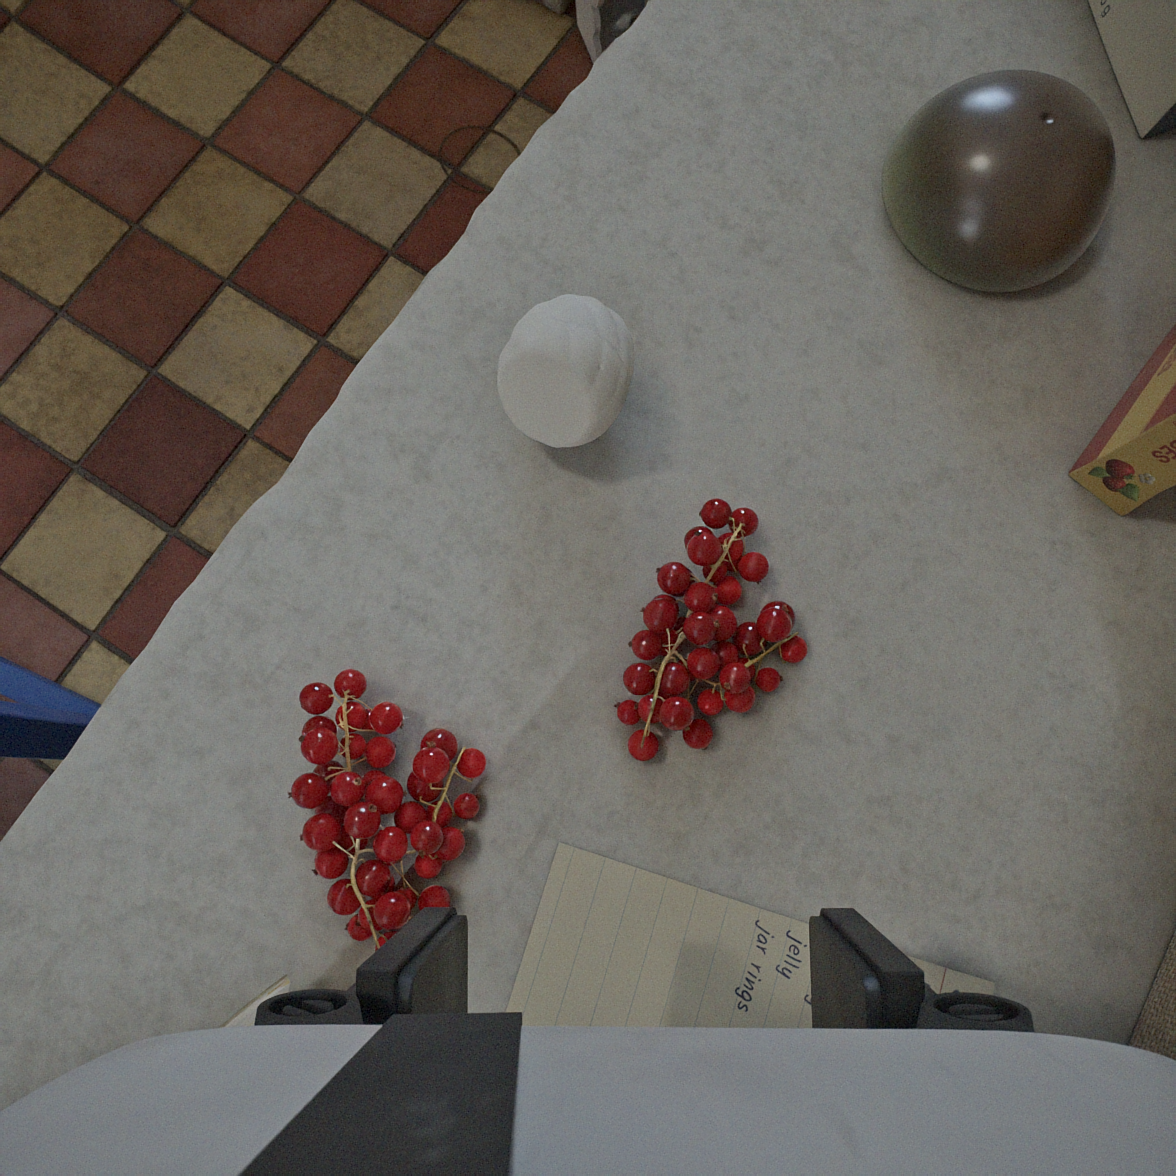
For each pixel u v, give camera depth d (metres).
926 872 0.269
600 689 0.275
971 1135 0.051
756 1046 0.070
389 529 0.282
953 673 0.282
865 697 0.279
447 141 1.192
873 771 0.274
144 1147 0.051
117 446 1.084
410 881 0.261
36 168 1.156
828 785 0.273
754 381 0.299
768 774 0.272
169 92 1.188
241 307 1.129
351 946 0.257
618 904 0.262
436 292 0.300
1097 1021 0.262
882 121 0.322
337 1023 0.098
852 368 0.301
